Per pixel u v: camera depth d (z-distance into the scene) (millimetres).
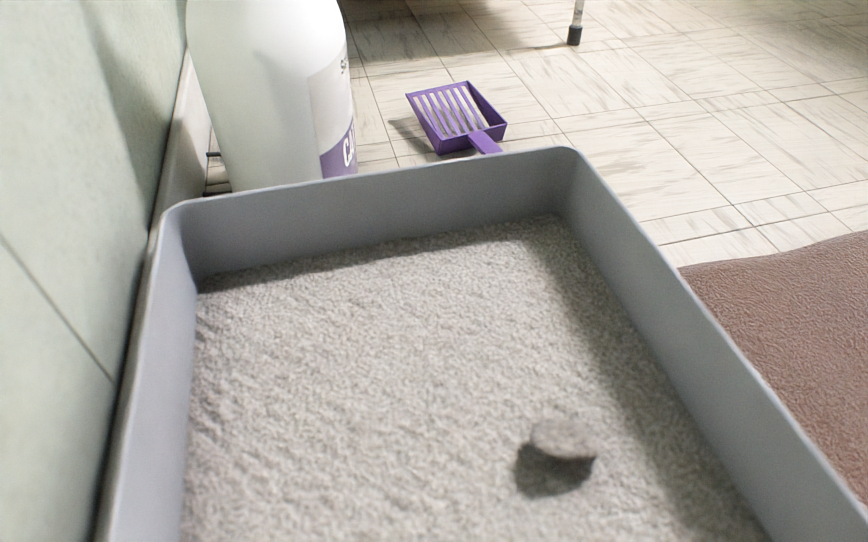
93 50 397
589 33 957
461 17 1007
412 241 496
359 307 443
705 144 696
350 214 464
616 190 624
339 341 416
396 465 345
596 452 328
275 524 319
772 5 1070
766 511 312
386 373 396
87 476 283
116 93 429
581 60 875
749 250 552
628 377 394
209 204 420
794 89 809
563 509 325
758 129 724
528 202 509
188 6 429
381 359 406
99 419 307
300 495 332
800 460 279
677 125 730
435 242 497
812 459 271
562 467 335
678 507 326
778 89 809
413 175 453
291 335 419
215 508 326
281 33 404
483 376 393
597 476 339
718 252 550
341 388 386
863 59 891
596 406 377
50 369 268
